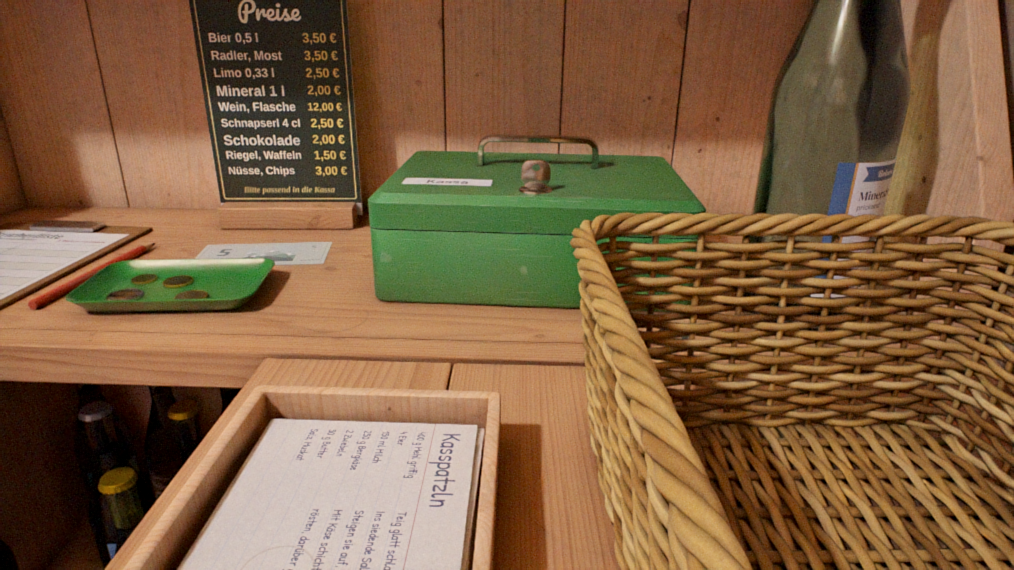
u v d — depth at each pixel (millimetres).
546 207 468
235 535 254
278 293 522
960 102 425
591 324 265
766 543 270
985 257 317
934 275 327
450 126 705
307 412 335
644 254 322
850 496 295
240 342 443
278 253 609
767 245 320
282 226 676
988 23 419
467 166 566
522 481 313
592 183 512
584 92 686
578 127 700
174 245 629
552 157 607
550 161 589
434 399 329
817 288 329
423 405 331
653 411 158
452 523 262
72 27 678
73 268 561
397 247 488
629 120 695
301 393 330
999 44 416
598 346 255
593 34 663
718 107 687
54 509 814
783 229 314
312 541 252
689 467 136
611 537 279
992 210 402
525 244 480
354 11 663
